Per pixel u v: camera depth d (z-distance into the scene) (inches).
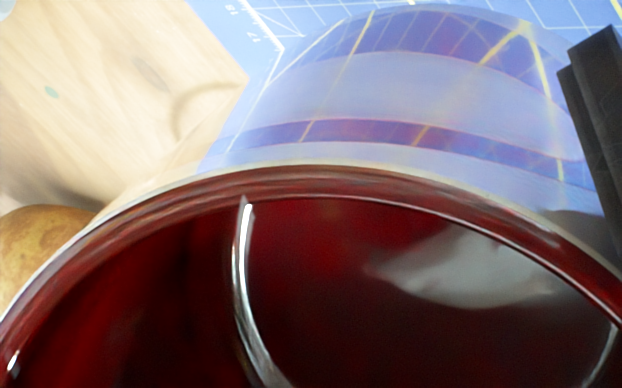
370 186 5.16
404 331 9.00
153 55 15.88
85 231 5.47
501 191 5.20
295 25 13.72
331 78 6.70
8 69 18.04
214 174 5.30
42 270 5.54
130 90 16.89
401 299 8.94
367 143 5.44
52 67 17.38
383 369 9.09
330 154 5.28
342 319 9.06
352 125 5.71
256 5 13.75
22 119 19.19
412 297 8.93
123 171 19.03
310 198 5.25
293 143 5.49
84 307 6.64
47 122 18.87
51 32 16.60
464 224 5.14
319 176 5.19
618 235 4.68
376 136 5.55
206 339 9.05
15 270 19.07
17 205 22.14
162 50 15.69
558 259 5.09
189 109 16.57
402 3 12.58
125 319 7.67
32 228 19.43
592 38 5.53
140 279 7.81
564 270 5.10
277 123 5.92
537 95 6.86
